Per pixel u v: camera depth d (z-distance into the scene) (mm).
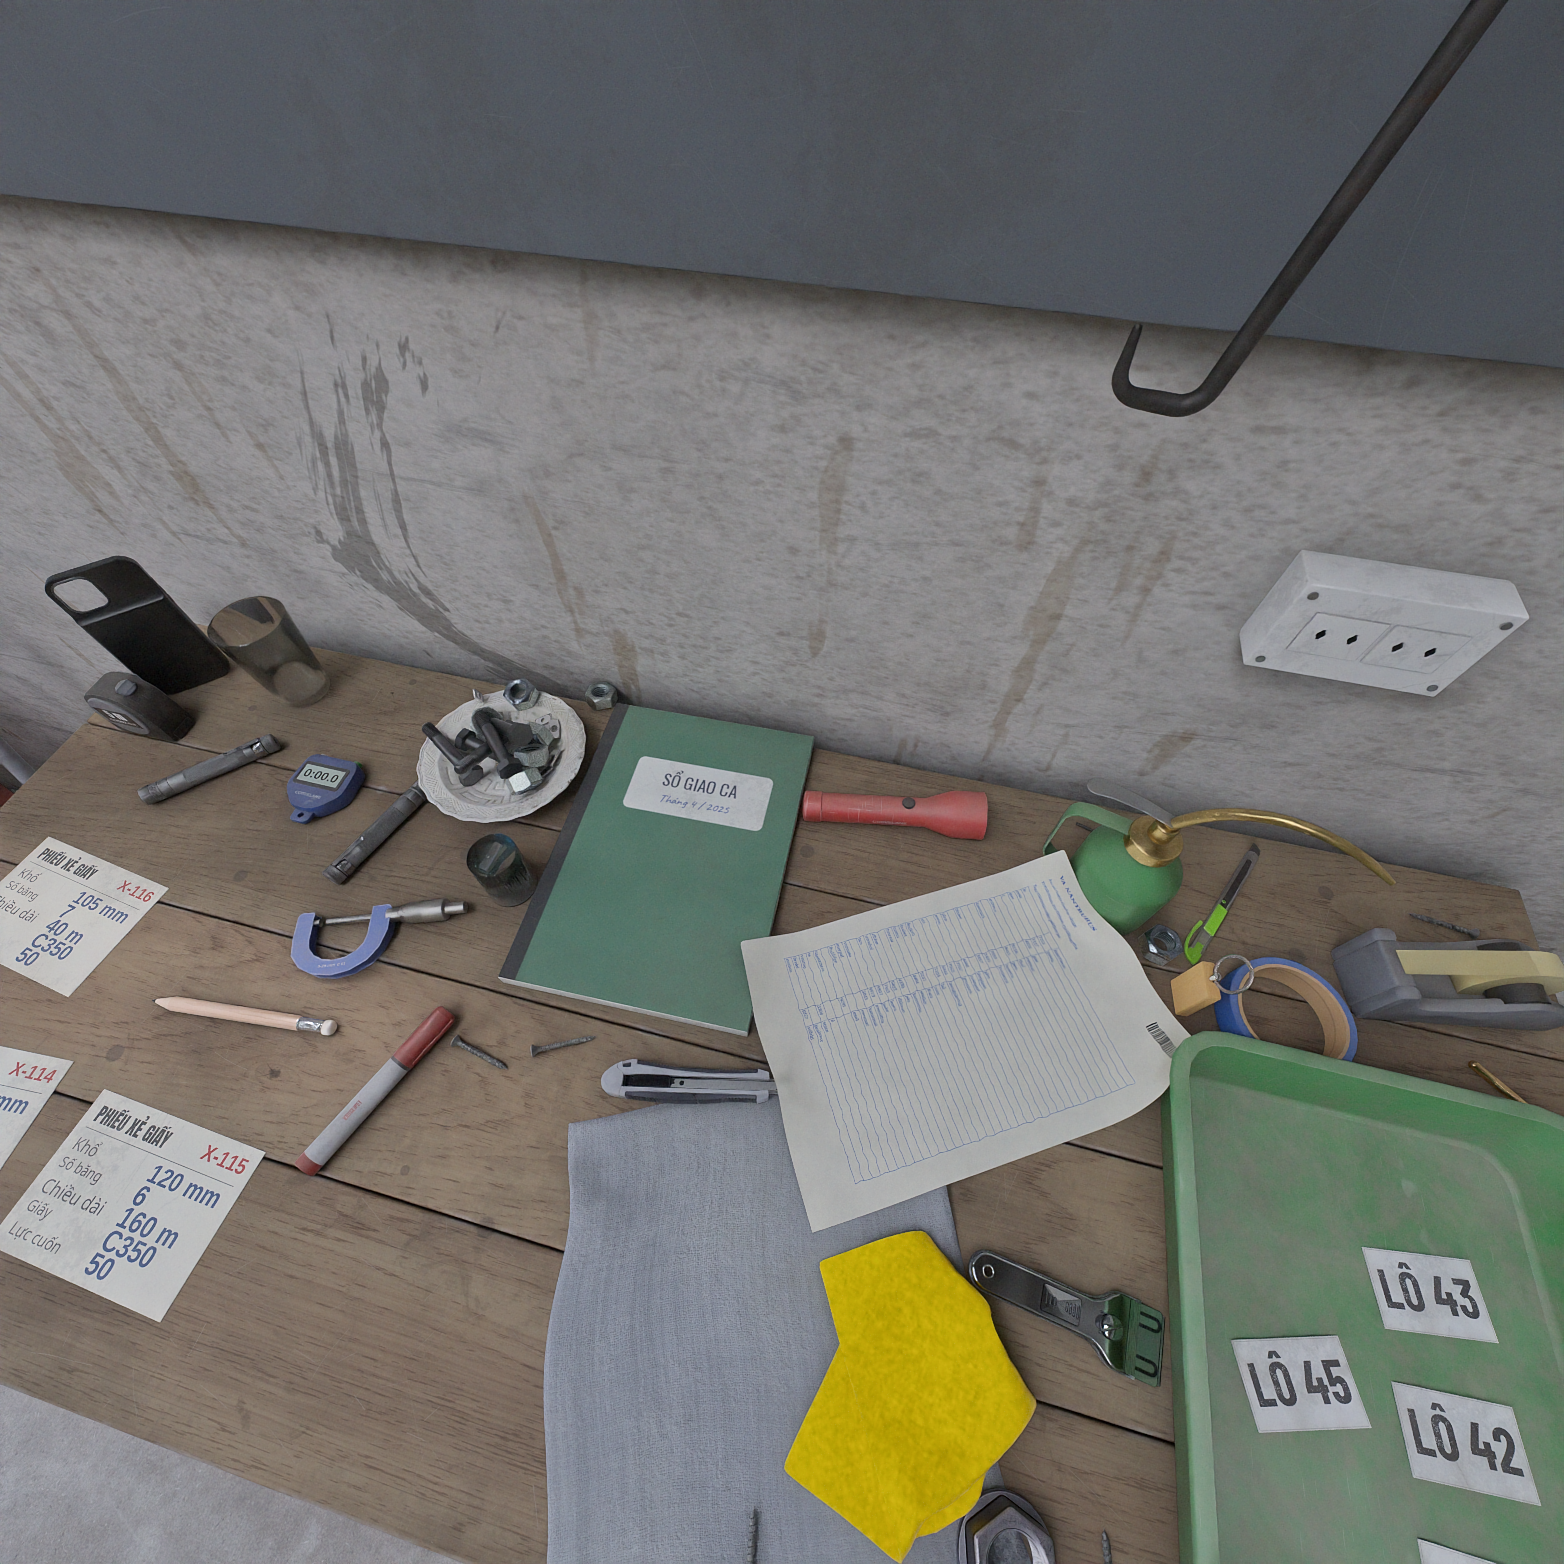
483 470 557
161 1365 453
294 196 401
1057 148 307
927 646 595
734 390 454
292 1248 487
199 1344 458
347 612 761
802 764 689
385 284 453
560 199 369
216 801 684
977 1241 488
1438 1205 497
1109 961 592
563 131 345
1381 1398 441
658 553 584
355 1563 997
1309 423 390
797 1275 476
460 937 608
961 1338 440
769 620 615
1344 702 537
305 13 332
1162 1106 527
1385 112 275
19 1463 1054
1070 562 496
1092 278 341
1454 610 421
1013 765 696
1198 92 283
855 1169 511
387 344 488
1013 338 391
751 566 571
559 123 343
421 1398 444
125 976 590
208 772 686
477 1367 452
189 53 357
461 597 693
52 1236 490
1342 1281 473
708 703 736
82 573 638
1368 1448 428
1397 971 535
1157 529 461
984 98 300
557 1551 406
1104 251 332
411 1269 480
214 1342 459
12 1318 466
